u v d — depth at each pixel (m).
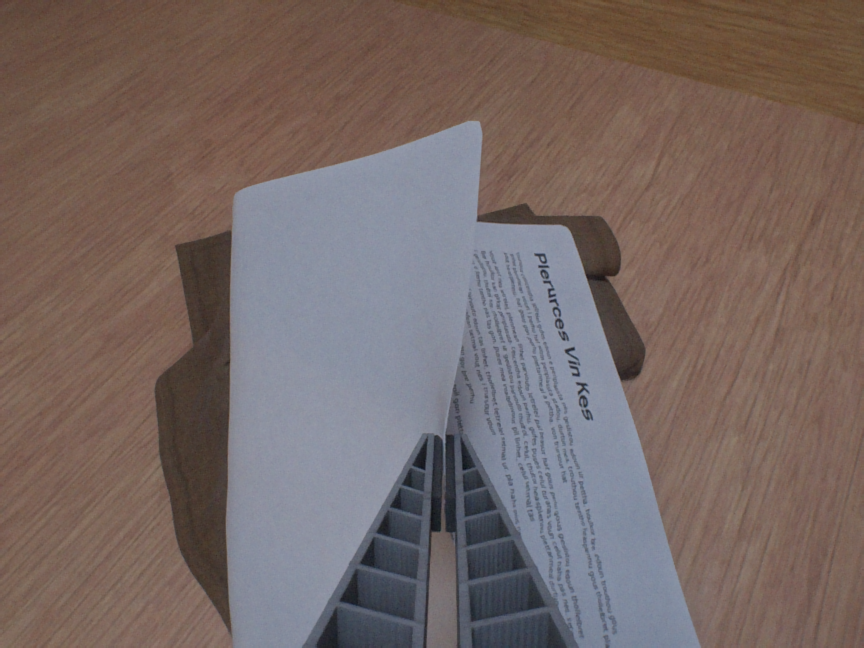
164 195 0.438
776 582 0.270
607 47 0.517
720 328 0.352
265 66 0.534
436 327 0.160
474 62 0.526
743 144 0.448
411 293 0.170
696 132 0.458
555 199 0.421
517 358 0.274
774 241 0.390
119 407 0.336
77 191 0.444
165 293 0.383
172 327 0.367
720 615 0.263
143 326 0.368
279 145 0.467
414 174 0.174
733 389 0.328
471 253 0.153
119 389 0.342
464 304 0.151
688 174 0.431
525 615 0.092
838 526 0.284
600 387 0.285
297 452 0.197
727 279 0.373
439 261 0.162
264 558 0.202
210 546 0.285
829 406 0.320
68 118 0.499
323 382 0.193
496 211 0.413
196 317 0.369
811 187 0.419
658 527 0.269
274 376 0.206
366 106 0.493
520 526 0.247
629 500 0.269
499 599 0.102
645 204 0.415
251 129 0.481
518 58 0.527
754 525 0.285
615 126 0.466
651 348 0.346
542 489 0.256
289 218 0.209
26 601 0.277
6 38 0.579
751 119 0.465
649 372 0.336
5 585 0.282
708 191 0.420
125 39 0.570
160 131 0.484
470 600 0.100
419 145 0.174
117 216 0.427
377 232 0.183
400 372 0.173
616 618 0.252
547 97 0.492
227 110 0.497
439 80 0.511
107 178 0.452
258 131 0.479
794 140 0.449
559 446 0.265
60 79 0.534
